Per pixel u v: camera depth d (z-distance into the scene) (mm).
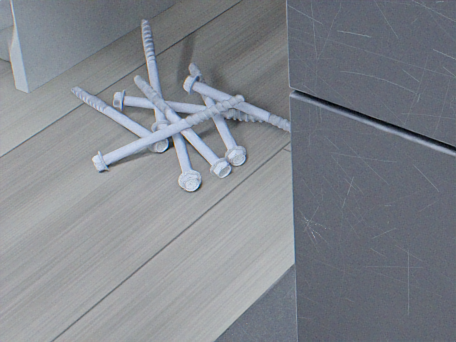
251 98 1064
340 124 512
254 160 985
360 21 478
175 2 1204
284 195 947
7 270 859
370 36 479
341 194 534
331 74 500
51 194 936
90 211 920
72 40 1084
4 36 1082
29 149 985
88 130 1011
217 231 906
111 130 1013
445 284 528
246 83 1085
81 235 896
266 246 894
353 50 487
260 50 1135
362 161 516
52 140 997
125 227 906
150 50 1043
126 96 1017
